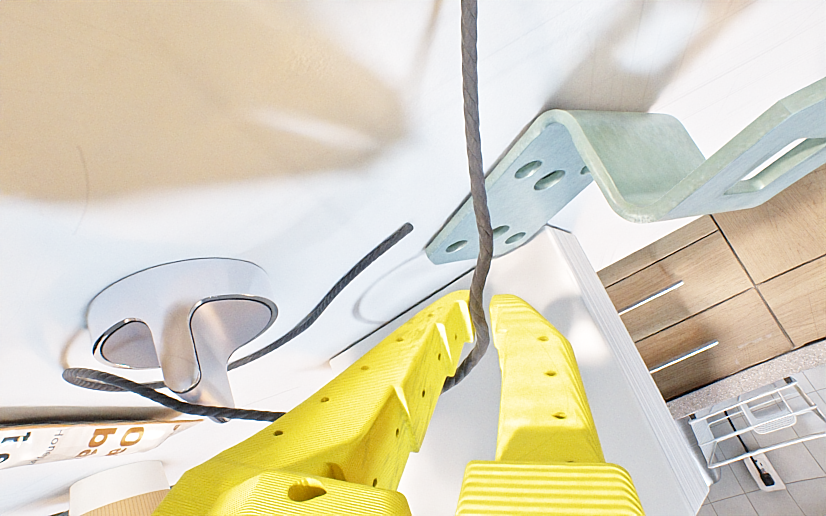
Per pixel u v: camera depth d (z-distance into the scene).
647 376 0.226
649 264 1.233
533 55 0.124
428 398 0.104
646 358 1.214
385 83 0.115
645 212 0.124
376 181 0.149
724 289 1.143
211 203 0.131
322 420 0.087
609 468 0.057
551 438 0.075
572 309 0.219
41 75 0.083
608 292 1.276
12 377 0.176
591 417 0.080
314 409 0.090
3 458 0.202
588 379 0.213
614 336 0.220
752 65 0.168
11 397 0.191
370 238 0.181
